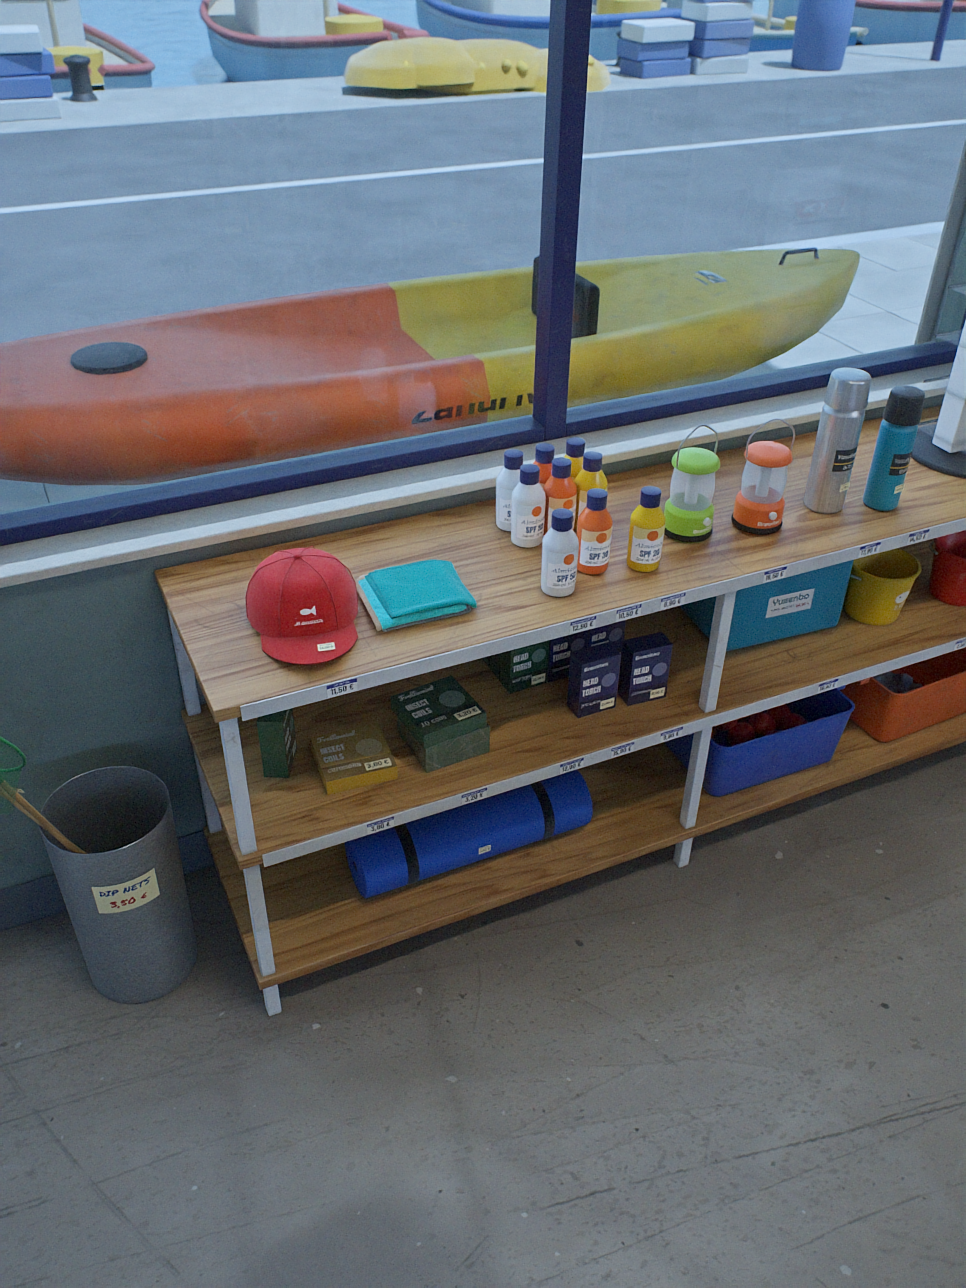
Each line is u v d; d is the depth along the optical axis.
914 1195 1.837
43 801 2.135
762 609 2.287
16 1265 1.727
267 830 1.890
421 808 1.948
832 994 2.160
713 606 2.308
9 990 2.141
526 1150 1.891
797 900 2.353
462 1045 2.056
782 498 2.081
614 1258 1.748
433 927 2.150
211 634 1.806
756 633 2.321
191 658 1.753
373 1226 1.784
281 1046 2.049
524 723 2.132
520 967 2.202
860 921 2.309
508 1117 1.940
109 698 2.073
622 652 2.151
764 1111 1.956
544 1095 1.976
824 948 2.250
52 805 1.990
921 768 2.700
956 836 2.514
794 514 2.162
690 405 2.391
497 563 1.998
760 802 2.423
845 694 2.642
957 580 2.443
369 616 1.854
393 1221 1.790
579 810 2.274
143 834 2.142
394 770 1.985
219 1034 2.068
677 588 1.938
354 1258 1.743
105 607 1.967
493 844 2.211
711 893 2.366
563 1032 2.082
